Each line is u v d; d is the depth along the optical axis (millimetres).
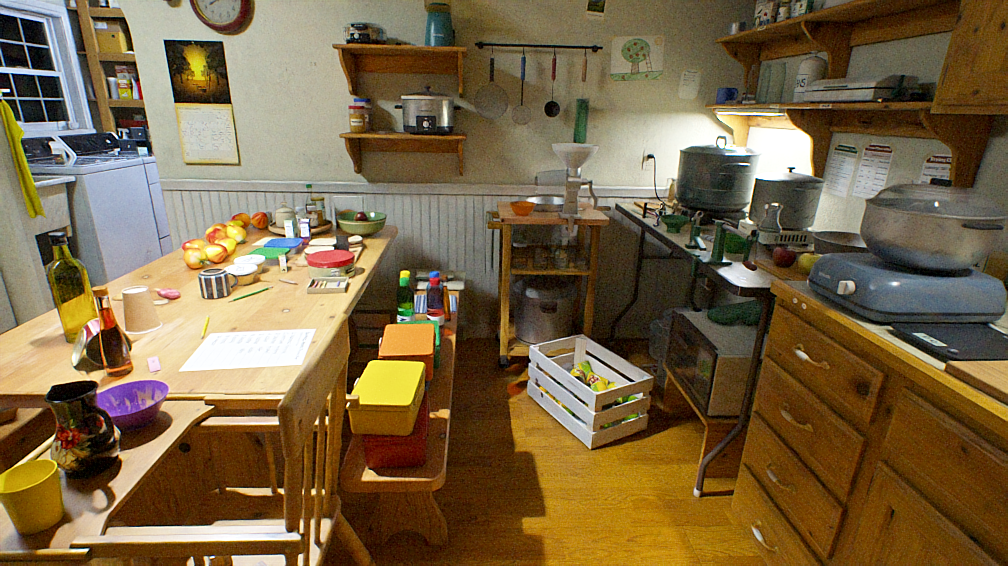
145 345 1349
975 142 1492
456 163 2868
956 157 1507
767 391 1498
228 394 1144
